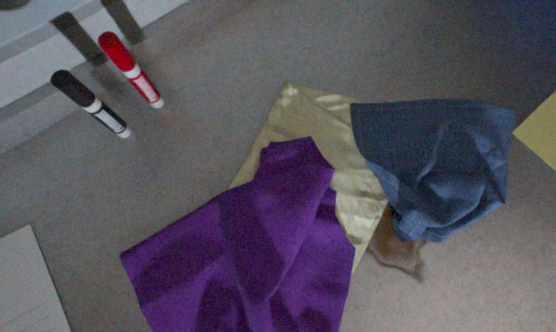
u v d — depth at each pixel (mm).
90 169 437
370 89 464
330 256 404
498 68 472
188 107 457
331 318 389
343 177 420
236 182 418
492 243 416
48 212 424
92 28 394
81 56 415
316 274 399
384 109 456
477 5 496
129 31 428
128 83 466
